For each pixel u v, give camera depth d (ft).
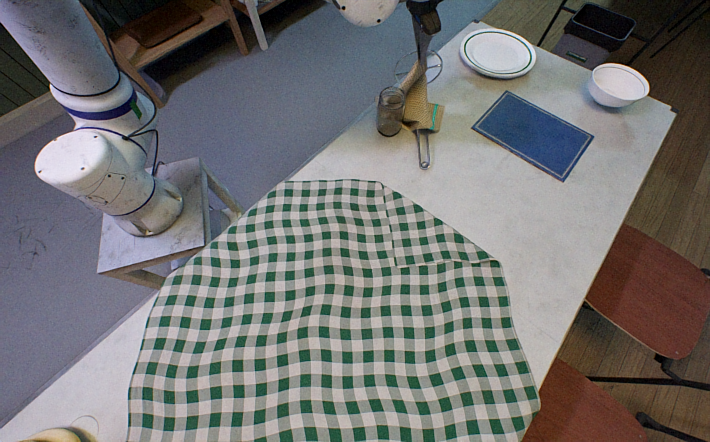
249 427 1.697
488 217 2.317
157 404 1.747
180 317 1.970
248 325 1.948
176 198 2.945
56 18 1.646
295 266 2.131
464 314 1.982
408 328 1.941
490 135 2.675
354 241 2.220
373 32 7.353
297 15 7.678
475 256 2.145
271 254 2.173
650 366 3.989
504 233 2.255
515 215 2.325
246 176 5.384
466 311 1.991
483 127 2.718
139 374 1.816
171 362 1.848
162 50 5.593
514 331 1.932
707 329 4.204
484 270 2.119
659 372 3.956
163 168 3.154
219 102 6.239
